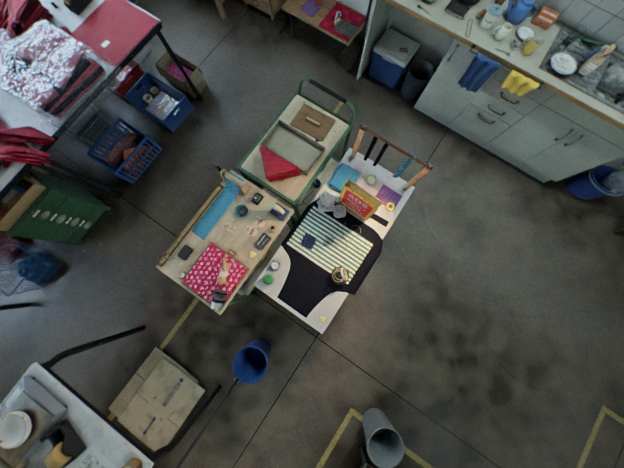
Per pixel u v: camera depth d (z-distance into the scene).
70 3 1.720
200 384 2.166
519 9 1.676
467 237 2.397
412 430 2.097
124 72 2.532
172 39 2.819
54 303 2.291
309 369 2.186
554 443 2.075
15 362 2.198
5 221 1.758
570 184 2.455
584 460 2.051
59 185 2.040
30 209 1.835
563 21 1.762
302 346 2.221
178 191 2.487
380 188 1.691
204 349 2.218
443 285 2.316
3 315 2.272
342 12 2.513
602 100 1.648
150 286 2.318
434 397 2.143
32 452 1.212
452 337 2.232
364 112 2.643
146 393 2.112
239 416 2.119
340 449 2.073
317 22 2.495
